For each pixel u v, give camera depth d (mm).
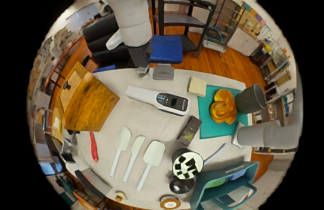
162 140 287
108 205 523
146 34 139
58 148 140
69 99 134
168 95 271
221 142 284
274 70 852
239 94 294
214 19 992
